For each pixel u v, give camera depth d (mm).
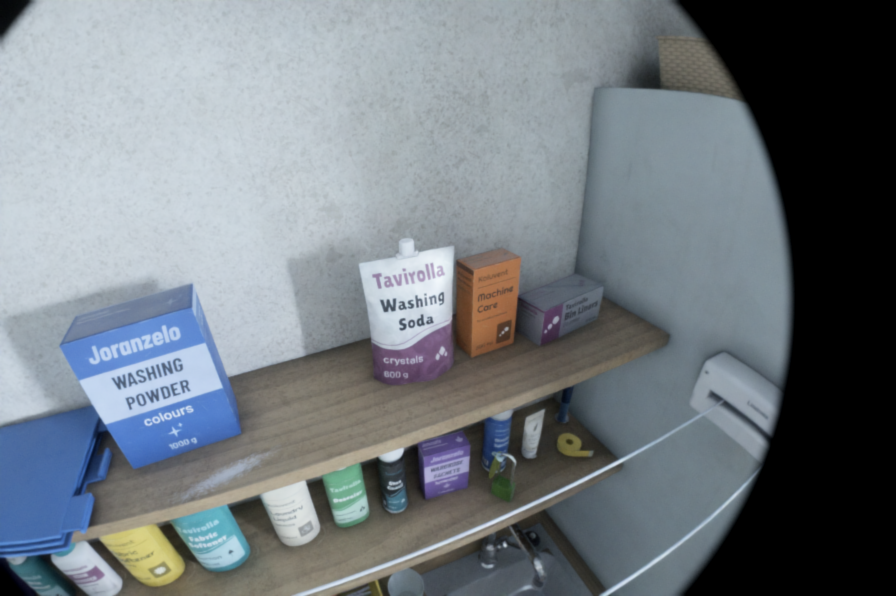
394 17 469
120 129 438
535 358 568
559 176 647
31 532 368
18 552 361
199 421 481
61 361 538
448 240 639
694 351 530
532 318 588
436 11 479
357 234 588
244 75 453
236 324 595
